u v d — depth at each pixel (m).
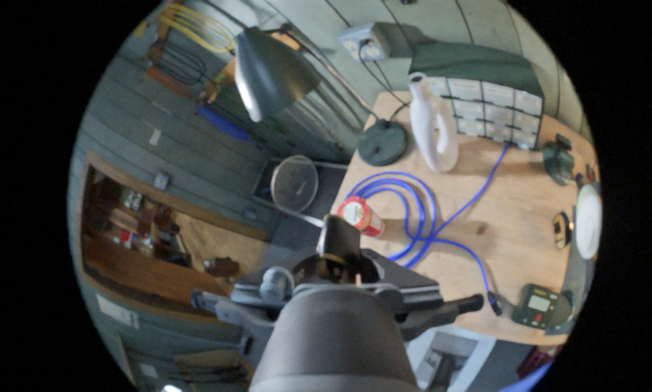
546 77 0.165
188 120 1.185
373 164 0.545
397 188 0.501
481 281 0.325
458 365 0.525
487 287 0.304
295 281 0.120
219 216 1.581
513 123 0.295
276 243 2.001
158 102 0.929
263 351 1.658
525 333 0.206
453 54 0.298
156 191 1.111
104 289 0.634
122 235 2.521
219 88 0.806
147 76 0.739
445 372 0.412
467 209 0.389
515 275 0.280
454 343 0.586
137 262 1.451
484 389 0.587
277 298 0.096
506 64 0.217
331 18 0.384
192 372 1.167
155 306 1.134
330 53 0.536
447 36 0.304
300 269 0.153
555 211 0.243
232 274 2.280
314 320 0.062
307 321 0.062
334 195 1.185
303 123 0.894
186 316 1.392
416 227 0.445
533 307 0.198
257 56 0.220
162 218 4.281
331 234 0.180
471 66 0.268
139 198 4.492
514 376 0.469
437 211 0.428
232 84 0.843
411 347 0.685
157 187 1.085
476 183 0.391
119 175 0.809
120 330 0.677
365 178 0.556
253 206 1.827
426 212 0.442
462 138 0.437
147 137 0.951
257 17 0.406
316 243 1.735
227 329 1.778
